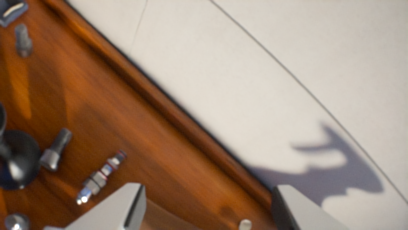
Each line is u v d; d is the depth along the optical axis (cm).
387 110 27.1
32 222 39.0
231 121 45.8
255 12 29.5
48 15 51.9
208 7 33.5
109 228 9.3
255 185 51.3
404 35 21.3
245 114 42.7
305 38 28.0
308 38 27.8
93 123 48.2
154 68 48.7
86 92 49.6
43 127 44.7
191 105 49.5
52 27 51.4
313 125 35.9
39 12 51.4
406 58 22.4
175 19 38.0
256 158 48.5
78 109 48.1
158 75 49.4
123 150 48.5
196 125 51.3
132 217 10.7
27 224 36.9
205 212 49.8
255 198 53.3
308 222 9.8
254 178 51.7
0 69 44.9
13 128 42.7
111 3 43.6
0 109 26.9
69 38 51.9
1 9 46.8
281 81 34.5
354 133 31.8
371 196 37.4
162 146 51.3
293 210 10.7
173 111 50.7
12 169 38.6
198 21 35.9
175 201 48.6
